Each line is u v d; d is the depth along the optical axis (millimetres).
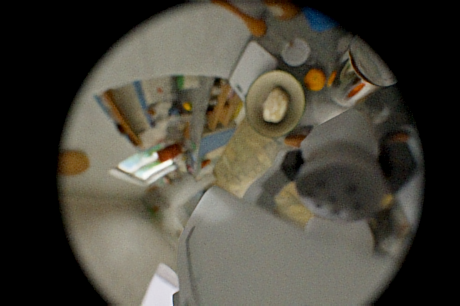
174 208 2771
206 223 51
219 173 3462
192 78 374
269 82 223
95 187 526
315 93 187
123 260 570
